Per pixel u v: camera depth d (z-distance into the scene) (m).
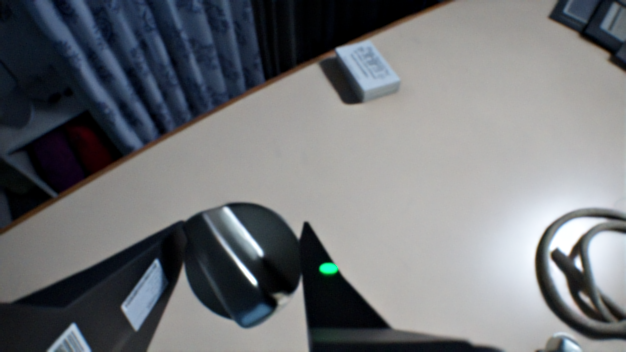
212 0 1.112
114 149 1.429
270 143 0.496
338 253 0.421
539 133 0.505
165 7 0.998
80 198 0.457
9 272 0.404
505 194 0.456
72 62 0.934
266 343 0.371
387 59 0.578
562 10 0.659
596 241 0.420
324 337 0.051
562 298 0.376
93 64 1.061
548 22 0.643
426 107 0.528
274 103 0.532
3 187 1.481
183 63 1.224
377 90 0.515
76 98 1.222
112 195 0.459
